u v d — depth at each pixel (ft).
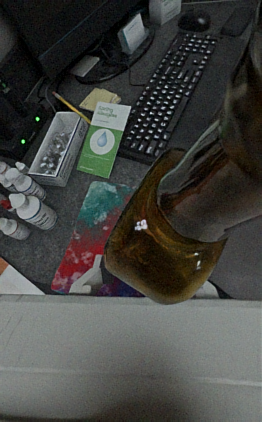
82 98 1.880
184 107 1.520
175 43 1.835
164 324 0.327
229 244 3.565
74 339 0.314
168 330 0.318
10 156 1.671
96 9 1.667
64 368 0.281
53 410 0.250
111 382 0.271
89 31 1.721
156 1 1.981
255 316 0.330
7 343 0.315
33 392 0.266
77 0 1.536
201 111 1.504
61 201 1.457
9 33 1.791
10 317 0.352
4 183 1.410
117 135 1.458
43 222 1.265
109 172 1.453
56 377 0.279
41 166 1.482
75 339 0.314
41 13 1.413
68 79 2.044
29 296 0.391
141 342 0.305
